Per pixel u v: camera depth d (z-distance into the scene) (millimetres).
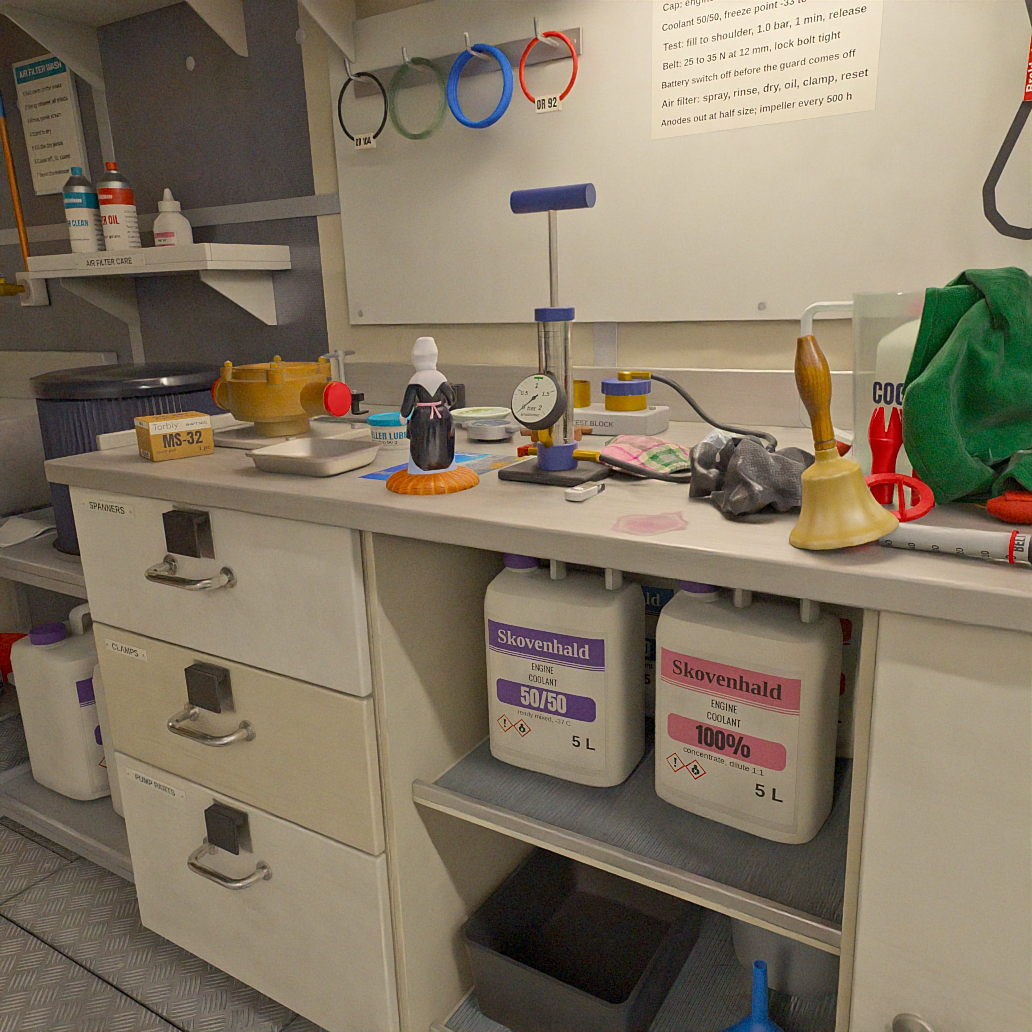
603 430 1214
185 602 1126
